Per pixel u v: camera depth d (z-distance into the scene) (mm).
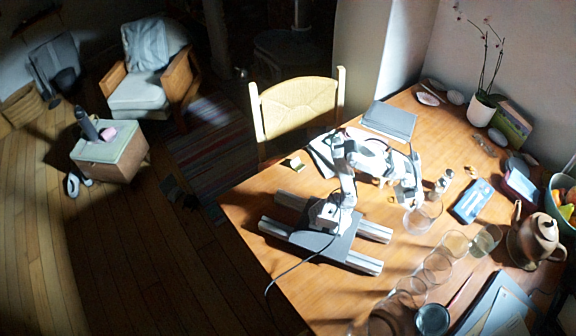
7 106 2251
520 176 764
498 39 820
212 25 2126
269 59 1738
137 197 1735
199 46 2827
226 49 2220
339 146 561
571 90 644
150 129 2136
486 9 797
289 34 1868
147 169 1880
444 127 988
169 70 1733
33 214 1649
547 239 548
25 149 2105
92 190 1778
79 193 1764
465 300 601
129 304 1304
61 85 2422
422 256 689
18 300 1233
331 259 699
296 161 888
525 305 538
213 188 1756
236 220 780
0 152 2116
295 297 645
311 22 1848
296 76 1699
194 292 1361
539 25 647
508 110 894
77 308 1261
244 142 1991
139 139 1729
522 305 540
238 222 776
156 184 1797
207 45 2760
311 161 901
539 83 753
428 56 1146
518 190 742
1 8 1684
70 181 1818
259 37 1853
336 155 544
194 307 1312
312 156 912
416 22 949
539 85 756
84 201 1721
